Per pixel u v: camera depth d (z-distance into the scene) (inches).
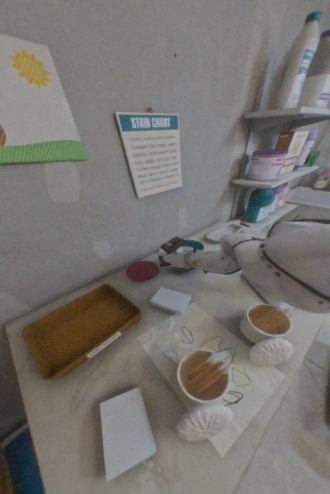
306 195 64.87
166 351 17.38
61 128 14.59
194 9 16.01
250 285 24.27
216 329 19.06
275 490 27.39
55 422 13.40
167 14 14.98
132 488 10.71
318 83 25.80
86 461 11.70
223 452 11.71
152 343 18.12
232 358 16.54
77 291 24.96
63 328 19.94
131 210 23.91
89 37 12.85
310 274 7.60
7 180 14.25
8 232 16.24
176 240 21.97
